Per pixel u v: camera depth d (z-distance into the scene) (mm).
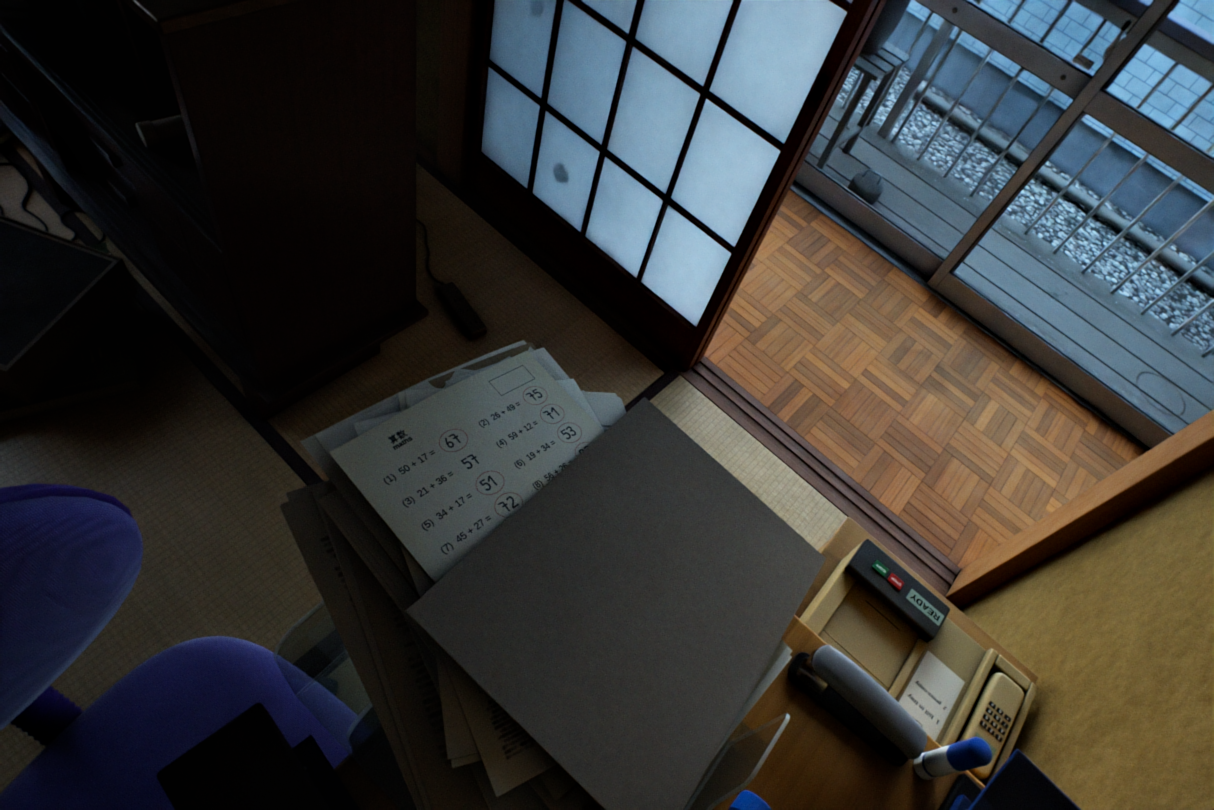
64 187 1475
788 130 1364
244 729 592
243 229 1038
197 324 1367
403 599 526
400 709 494
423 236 1962
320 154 1055
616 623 547
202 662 861
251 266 1096
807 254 2311
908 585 1012
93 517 632
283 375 1331
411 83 1099
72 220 1721
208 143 905
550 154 1832
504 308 1887
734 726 552
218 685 850
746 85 1370
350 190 1150
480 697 488
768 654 583
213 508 1419
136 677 838
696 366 1930
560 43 1613
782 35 1271
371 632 521
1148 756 783
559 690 500
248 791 568
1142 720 836
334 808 605
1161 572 1040
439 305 1841
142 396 1514
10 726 1145
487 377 641
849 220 2466
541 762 478
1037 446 2068
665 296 1838
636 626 552
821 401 1966
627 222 1783
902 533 1785
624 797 475
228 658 871
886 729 712
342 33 948
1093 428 2170
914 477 1893
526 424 626
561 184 1866
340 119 1041
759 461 1803
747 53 1333
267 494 1461
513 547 549
